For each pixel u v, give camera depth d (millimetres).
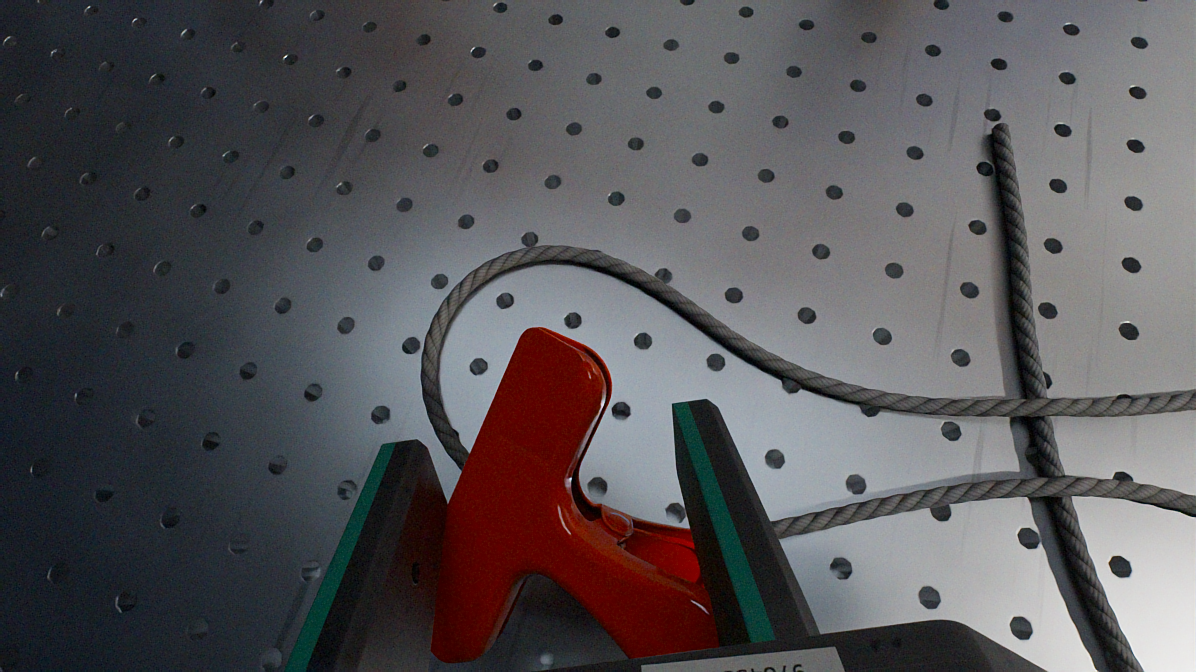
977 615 176
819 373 202
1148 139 227
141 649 182
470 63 254
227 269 225
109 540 193
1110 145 227
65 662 182
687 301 207
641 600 111
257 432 203
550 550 121
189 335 217
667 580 111
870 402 194
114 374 213
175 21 269
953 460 191
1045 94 236
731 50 250
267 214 233
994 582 178
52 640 184
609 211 226
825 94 240
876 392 193
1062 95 235
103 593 188
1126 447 190
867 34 252
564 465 123
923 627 61
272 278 223
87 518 196
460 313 215
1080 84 237
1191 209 216
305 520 193
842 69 244
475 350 210
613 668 62
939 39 247
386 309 217
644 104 242
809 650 61
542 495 123
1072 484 176
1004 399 196
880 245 217
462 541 132
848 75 243
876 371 201
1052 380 198
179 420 206
